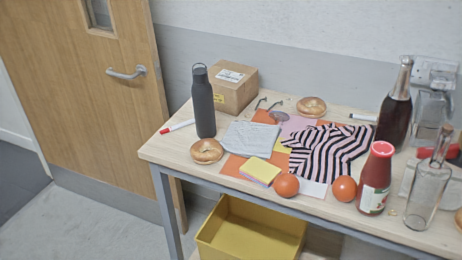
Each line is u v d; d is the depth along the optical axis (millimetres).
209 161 1284
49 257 2125
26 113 2188
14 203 2438
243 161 1297
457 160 1254
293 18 1412
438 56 1269
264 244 1856
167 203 1518
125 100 1752
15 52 1913
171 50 1747
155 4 1646
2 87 2549
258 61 1578
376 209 1073
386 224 1080
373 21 1297
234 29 1544
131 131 1861
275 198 1188
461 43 1218
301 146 1301
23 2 1685
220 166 1286
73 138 2120
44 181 2575
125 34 1529
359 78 1430
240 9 1485
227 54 1625
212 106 1319
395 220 1089
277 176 1161
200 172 1278
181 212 2079
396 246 1108
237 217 1985
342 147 1285
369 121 1431
